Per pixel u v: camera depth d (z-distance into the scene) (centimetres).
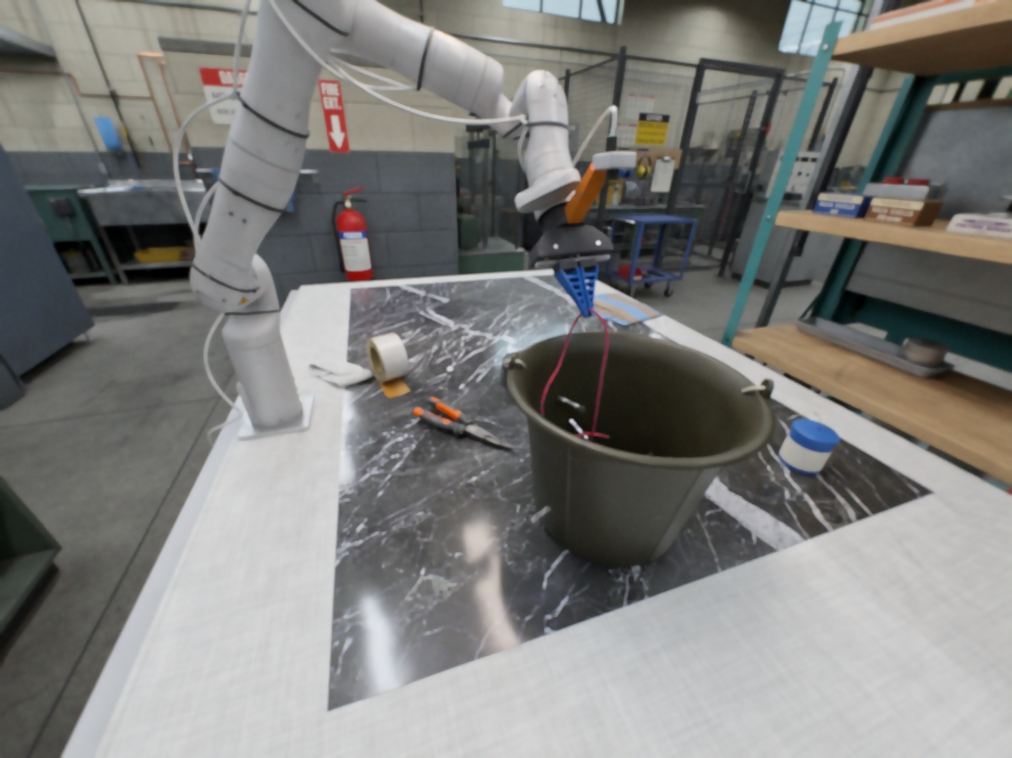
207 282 59.4
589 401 65.2
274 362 70.7
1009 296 91.2
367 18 49.8
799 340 116.2
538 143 54.2
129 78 363.1
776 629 44.8
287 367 74.1
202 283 59.6
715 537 55.8
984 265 94.3
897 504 61.8
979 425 78.7
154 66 364.8
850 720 37.3
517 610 46.2
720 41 525.5
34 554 115.1
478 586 48.7
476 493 62.4
